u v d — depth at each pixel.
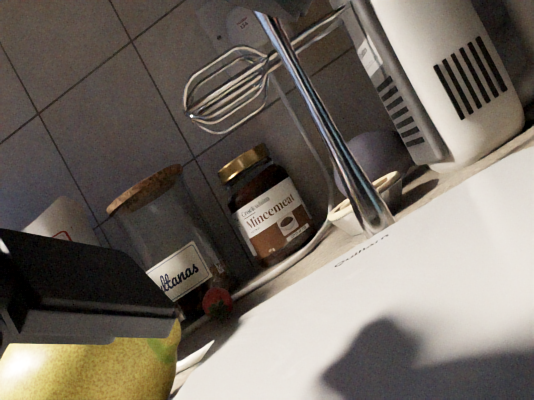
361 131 0.569
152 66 0.597
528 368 0.078
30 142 0.630
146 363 0.221
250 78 0.407
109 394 0.210
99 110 0.613
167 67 0.595
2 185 0.642
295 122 0.533
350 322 0.147
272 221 0.489
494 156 0.338
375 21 0.359
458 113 0.348
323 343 0.145
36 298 0.098
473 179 0.220
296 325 0.179
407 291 0.142
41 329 0.098
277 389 0.134
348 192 0.308
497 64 0.352
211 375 0.187
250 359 0.175
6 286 0.099
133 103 0.605
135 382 0.216
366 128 0.568
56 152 0.626
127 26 0.597
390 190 0.363
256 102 0.583
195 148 0.600
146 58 0.597
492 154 0.348
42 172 0.632
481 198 0.184
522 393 0.073
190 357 0.312
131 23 0.596
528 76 0.381
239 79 0.369
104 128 0.614
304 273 0.367
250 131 0.588
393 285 0.154
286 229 0.489
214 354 0.215
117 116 0.610
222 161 0.596
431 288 0.133
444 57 0.348
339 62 0.565
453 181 0.344
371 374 0.108
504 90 0.348
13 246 0.111
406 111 0.372
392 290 0.150
